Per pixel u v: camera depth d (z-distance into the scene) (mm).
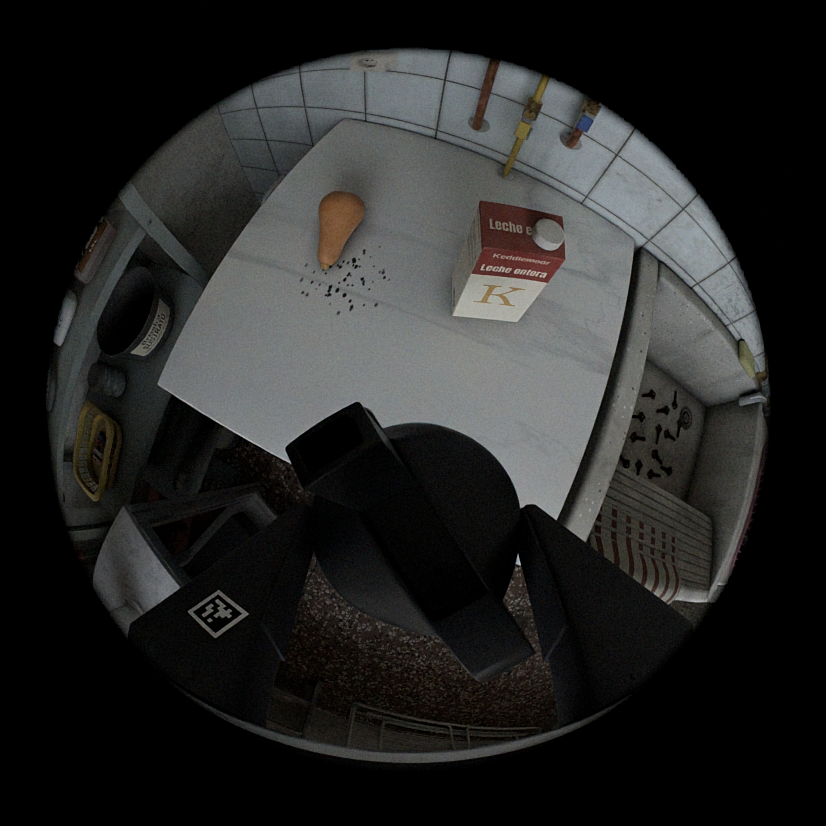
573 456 490
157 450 930
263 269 500
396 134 544
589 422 497
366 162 532
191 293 675
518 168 547
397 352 495
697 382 761
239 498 1047
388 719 1163
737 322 498
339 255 493
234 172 822
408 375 492
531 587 96
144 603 461
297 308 496
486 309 472
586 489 487
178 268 848
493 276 379
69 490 592
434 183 531
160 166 495
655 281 537
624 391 506
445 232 520
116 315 605
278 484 1319
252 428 474
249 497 1160
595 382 505
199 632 60
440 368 495
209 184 754
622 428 499
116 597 452
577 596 74
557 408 497
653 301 531
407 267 510
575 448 492
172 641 54
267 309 494
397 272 508
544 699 1242
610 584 76
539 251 324
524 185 541
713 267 439
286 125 608
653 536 541
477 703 1236
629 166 384
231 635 62
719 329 539
